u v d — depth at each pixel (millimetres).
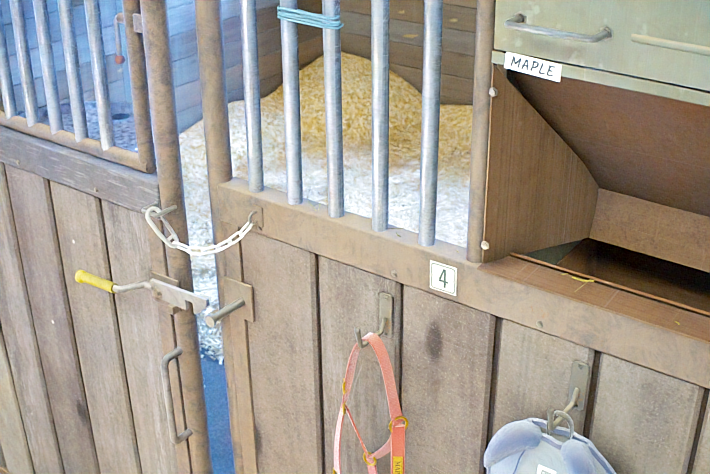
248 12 1563
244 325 1869
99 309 2075
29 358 2377
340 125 1550
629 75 1205
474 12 5315
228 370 1957
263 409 1941
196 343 1929
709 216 1474
